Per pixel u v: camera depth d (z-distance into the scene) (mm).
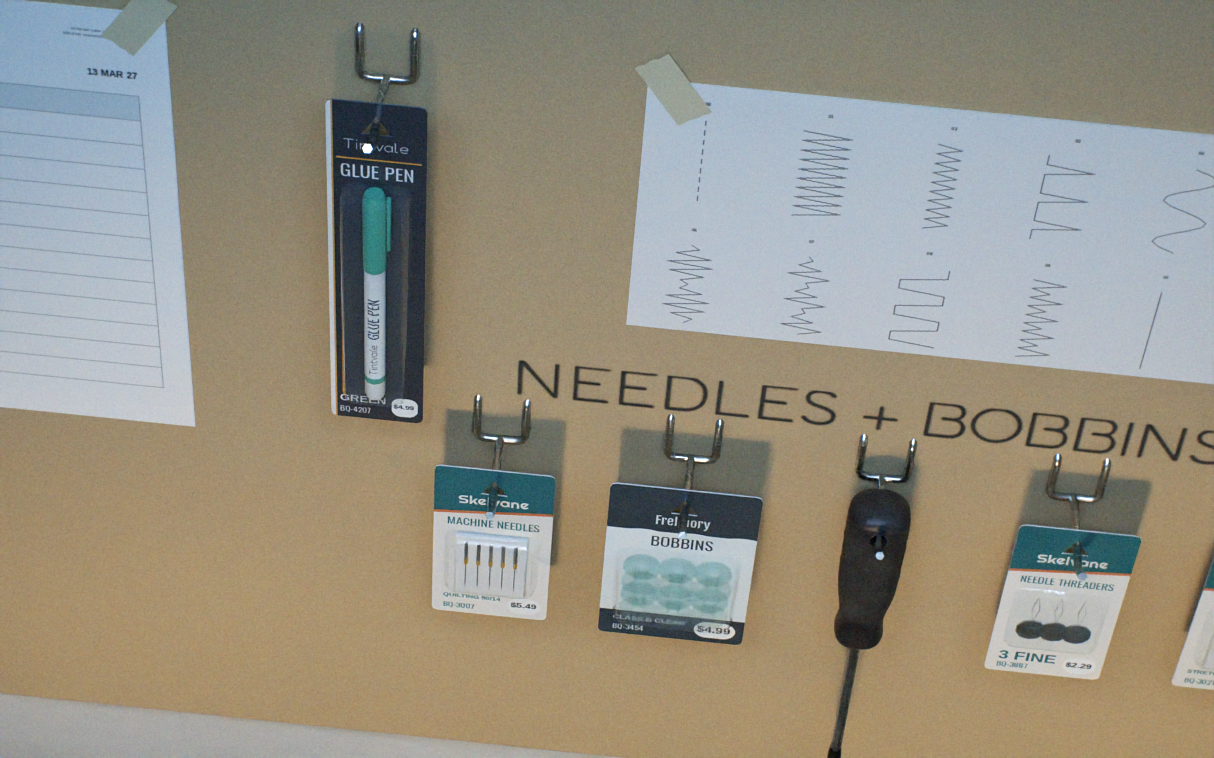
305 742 1703
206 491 1514
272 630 1598
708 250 1347
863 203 1316
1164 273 1332
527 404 1438
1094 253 1327
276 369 1438
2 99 1316
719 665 1586
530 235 1353
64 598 1593
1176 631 1529
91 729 1713
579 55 1268
